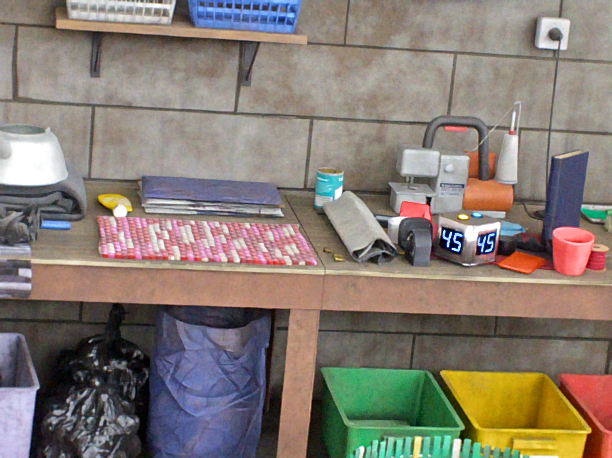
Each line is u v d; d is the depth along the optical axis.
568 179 4.570
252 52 4.753
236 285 4.175
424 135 4.754
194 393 4.377
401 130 4.894
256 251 4.251
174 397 4.396
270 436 4.794
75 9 4.576
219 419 4.404
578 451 4.500
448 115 4.749
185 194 4.555
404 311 4.267
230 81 4.772
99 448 4.306
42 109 4.706
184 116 4.778
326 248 4.364
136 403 4.632
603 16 4.898
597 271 4.391
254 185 4.712
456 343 5.108
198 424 4.396
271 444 4.739
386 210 4.789
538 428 4.867
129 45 4.697
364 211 4.470
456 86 4.884
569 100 4.952
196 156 4.816
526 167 4.987
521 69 4.901
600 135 5.000
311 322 4.241
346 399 4.794
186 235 4.331
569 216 4.627
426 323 5.073
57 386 4.681
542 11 4.863
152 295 4.147
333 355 5.054
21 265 4.054
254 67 4.770
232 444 4.436
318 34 4.776
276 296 4.200
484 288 4.285
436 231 4.607
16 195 4.361
